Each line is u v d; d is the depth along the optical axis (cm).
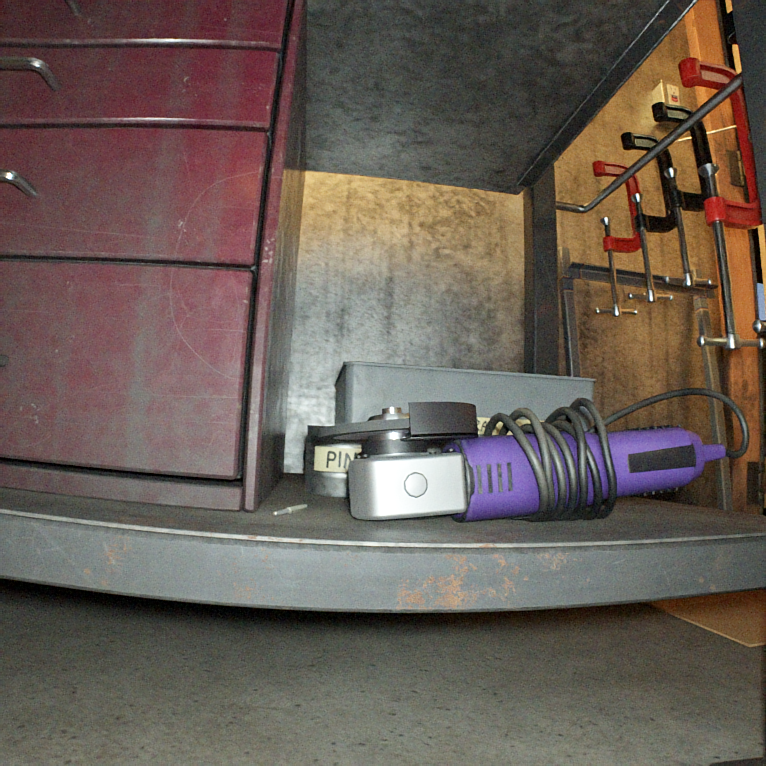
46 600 71.4
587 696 54.0
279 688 54.5
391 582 30.8
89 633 62.2
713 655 63.4
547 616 84.6
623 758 41.0
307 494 56.6
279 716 48.1
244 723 46.0
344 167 97.5
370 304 114.8
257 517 37.6
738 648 65.1
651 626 77.1
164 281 39.2
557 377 70.1
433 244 118.1
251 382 40.4
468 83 70.7
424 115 79.4
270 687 54.5
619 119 128.7
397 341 114.7
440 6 56.3
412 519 41.7
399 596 30.8
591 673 60.4
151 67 40.9
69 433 37.1
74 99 39.8
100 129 39.8
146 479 38.9
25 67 36.3
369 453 39.5
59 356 37.5
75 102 39.7
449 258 118.2
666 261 125.5
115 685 49.5
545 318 96.1
